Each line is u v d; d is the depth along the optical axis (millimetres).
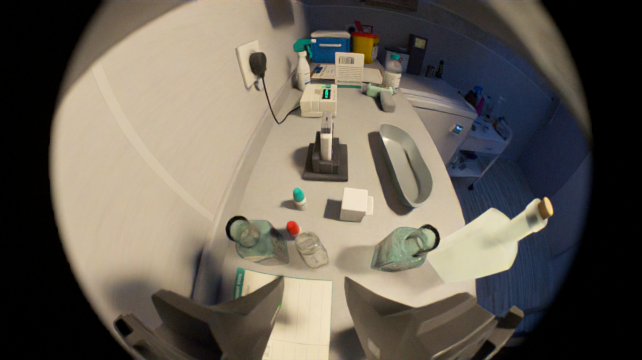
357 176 297
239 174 259
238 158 277
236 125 262
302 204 238
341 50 717
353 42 720
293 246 217
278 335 124
